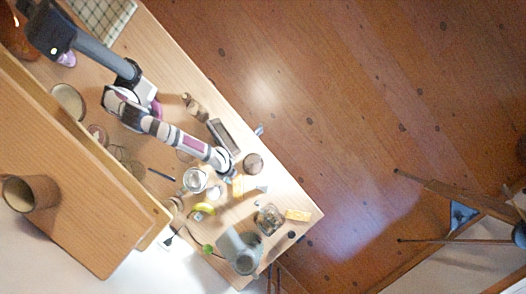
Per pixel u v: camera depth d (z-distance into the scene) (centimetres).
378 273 244.6
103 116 133.6
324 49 188.6
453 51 183.0
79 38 76.1
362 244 236.2
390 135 204.2
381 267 242.3
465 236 210.1
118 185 73.3
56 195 73.2
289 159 216.3
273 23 185.7
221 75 199.4
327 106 200.9
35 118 68.5
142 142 136.5
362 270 244.8
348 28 183.3
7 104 67.9
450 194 162.4
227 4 184.1
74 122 95.6
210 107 128.2
